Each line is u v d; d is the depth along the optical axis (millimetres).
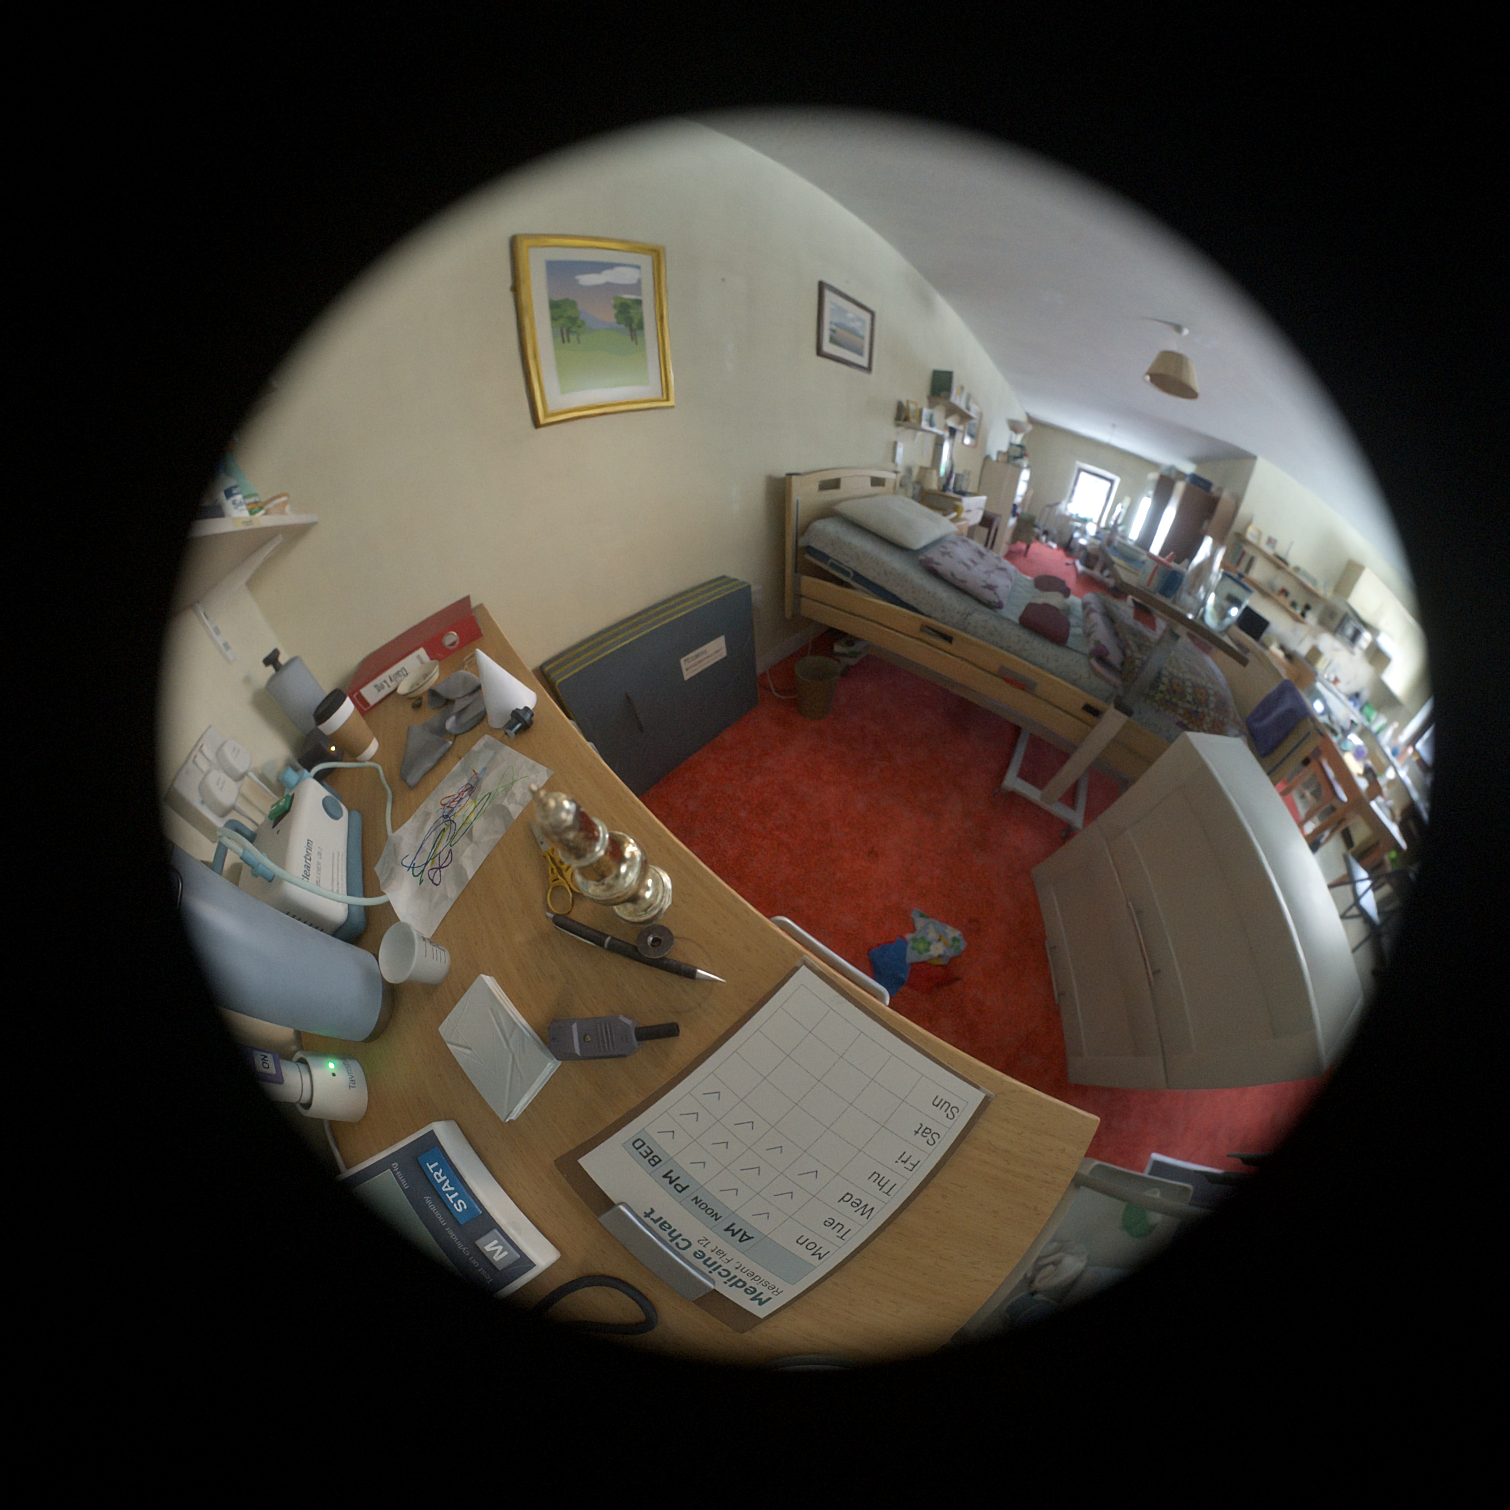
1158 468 3102
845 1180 94
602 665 871
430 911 179
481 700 362
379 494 309
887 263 708
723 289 524
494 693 311
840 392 1127
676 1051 149
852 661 1621
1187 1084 215
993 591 1074
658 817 1206
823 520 1293
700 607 1055
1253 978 201
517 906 200
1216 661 956
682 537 1043
